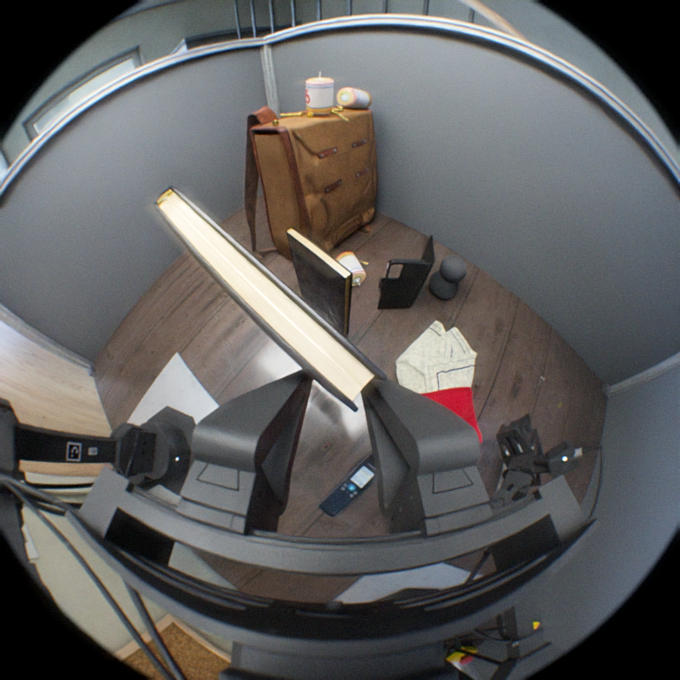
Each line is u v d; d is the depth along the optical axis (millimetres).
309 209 428
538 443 273
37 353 239
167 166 391
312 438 419
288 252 554
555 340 499
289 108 483
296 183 364
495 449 390
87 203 239
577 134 116
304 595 254
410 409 68
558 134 153
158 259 571
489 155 321
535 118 165
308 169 351
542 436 386
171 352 493
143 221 441
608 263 242
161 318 538
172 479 343
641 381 230
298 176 353
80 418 335
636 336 231
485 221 473
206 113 350
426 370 422
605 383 406
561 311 456
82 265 317
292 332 78
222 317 534
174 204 86
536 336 506
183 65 156
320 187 401
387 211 679
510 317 532
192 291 573
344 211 528
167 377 453
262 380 468
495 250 517
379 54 217
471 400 410
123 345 501
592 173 150
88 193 225
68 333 340
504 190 365
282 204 424
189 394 439
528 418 282
